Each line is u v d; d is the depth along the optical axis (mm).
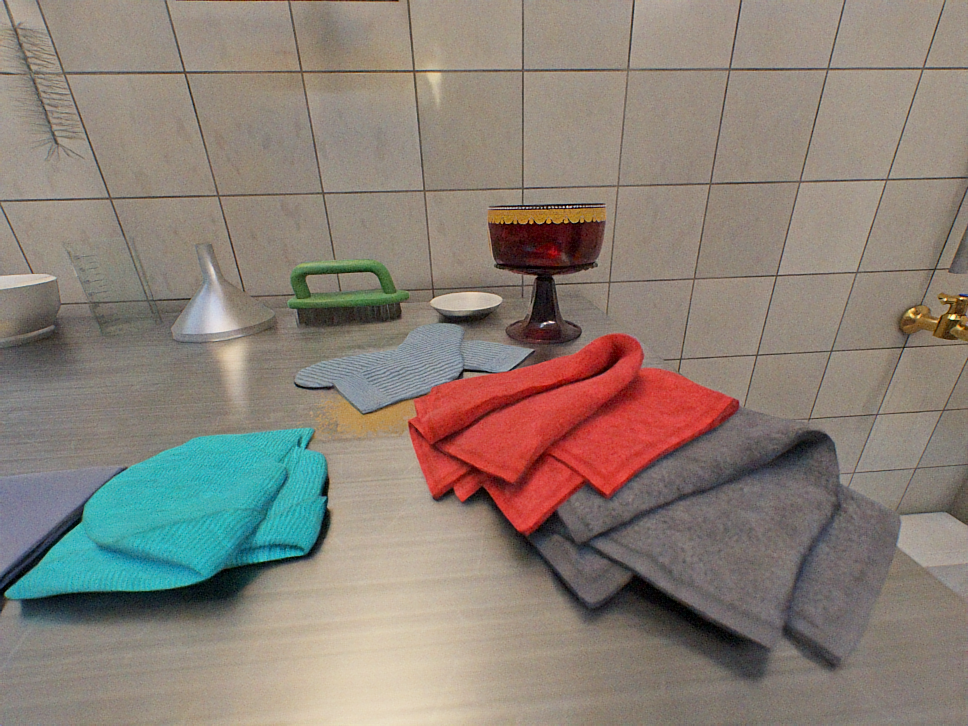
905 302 730
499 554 186
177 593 172
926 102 603
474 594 168
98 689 138
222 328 491
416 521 207
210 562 160
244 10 500
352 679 139
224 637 154
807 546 165
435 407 265
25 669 145
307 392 352
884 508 191
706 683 135
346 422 301
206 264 501
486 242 631
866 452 861
